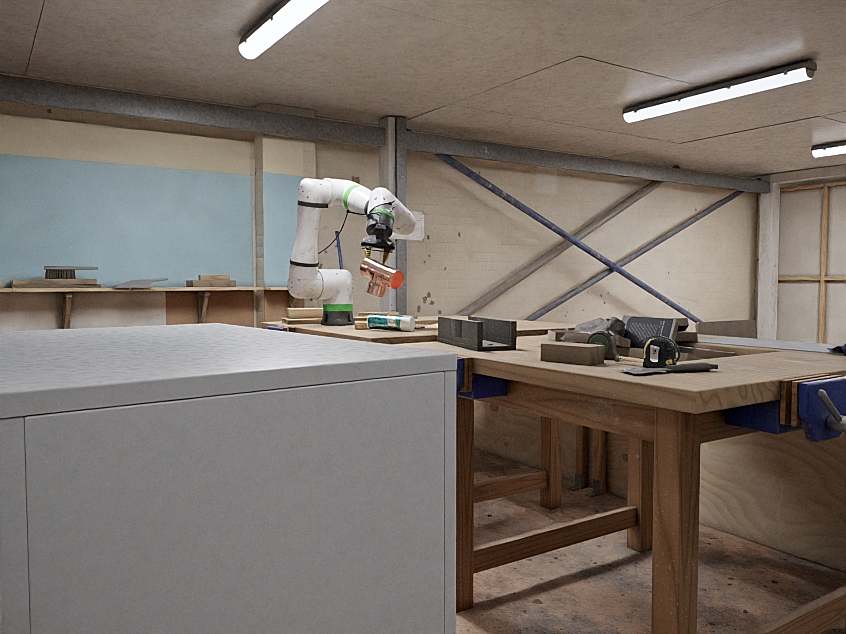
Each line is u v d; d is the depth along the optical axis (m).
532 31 3.309
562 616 2.149
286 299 4.791
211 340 1.303
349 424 0.962
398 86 4.243
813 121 5.168
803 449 2.574
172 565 0.815
